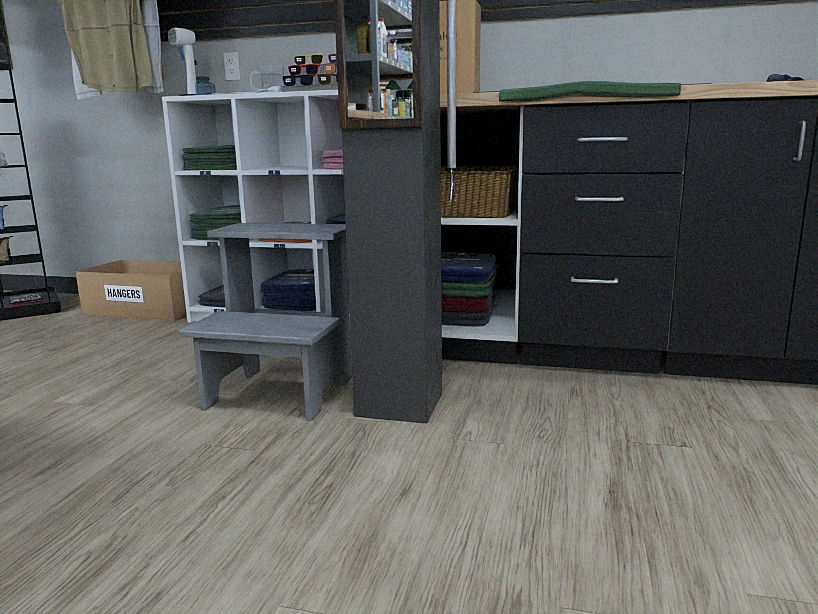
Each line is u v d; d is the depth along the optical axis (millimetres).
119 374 2138
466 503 1344
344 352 1982
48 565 1173
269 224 1988
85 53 2616
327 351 1842
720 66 2318
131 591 1100
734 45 2290
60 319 2828
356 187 1602
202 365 1805
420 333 1659
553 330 2015
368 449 1587
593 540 1213
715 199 1801
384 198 1591
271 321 1824
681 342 1925
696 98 1723
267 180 2716
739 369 1979
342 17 1495
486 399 1875
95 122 3029
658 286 1901
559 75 2462
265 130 2678
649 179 1832
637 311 1935
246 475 1475
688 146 1785
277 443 1628
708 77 2337
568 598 1063
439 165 1724
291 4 2647
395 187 1577
